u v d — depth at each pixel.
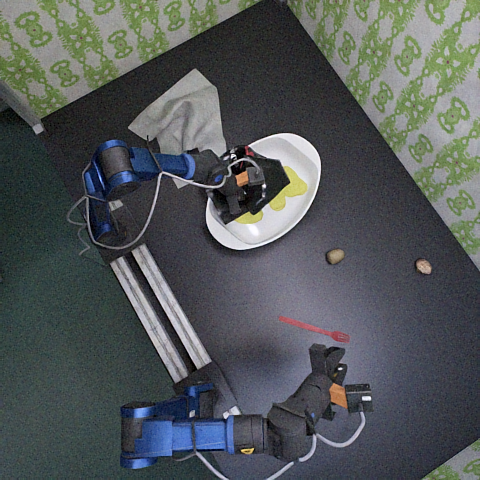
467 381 1.147
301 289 1.199
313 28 1.317
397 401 1.138
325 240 1.226
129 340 2.035
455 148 1.024
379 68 1.125
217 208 1.188
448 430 1.122
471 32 0.810
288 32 1.363
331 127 1.296
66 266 2.108
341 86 1.324
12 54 1.051
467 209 1.108
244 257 1.218
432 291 1.196
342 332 1.174
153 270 1.171
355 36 1.145
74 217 2.158
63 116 1.308
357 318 1.182
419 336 1.171
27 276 2.099
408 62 1.012
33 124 1.268
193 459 1.928
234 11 1.362
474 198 1.059
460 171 1.052
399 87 1.092
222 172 0.985
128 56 1.279
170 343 1.133
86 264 2.110
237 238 1.173
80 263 2.111
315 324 1.179
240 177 1.093
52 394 1.987
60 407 1.976
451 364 1.156
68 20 1.053
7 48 1.029
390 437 1.120
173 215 1.244
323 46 1.320
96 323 2.052
